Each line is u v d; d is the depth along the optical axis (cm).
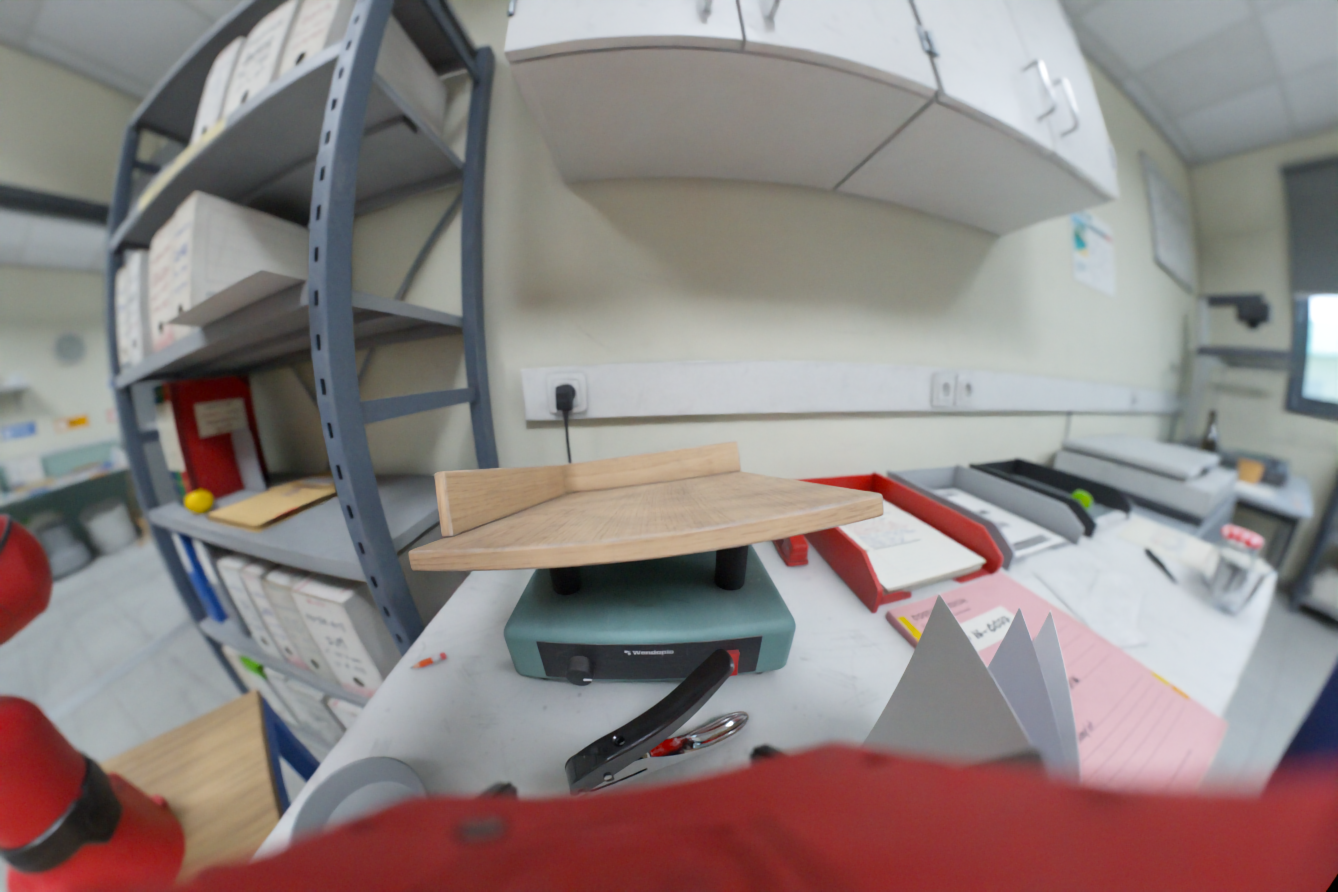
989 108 22.2
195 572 38.3
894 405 63.4
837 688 23.1
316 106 23.4
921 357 62.9
